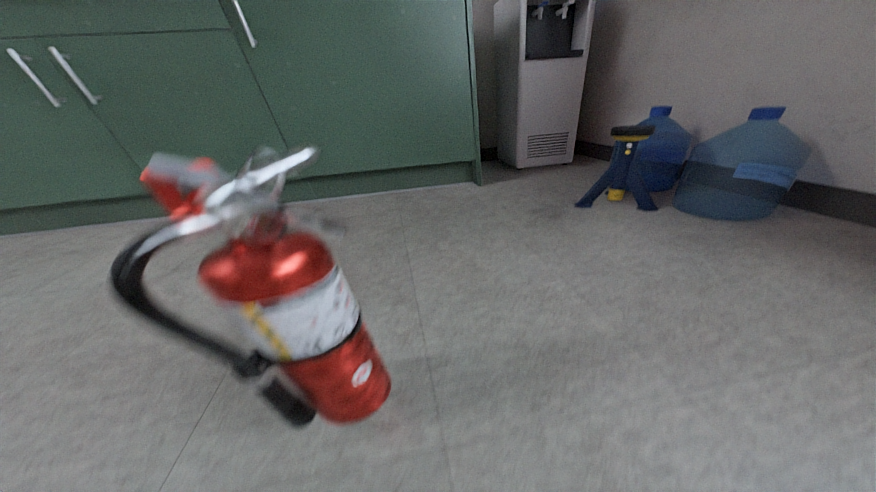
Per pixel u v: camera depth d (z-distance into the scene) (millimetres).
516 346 478
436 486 312
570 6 1259
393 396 411
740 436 335
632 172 941
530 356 457
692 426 348
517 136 1458
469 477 317
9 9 777
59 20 805
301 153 259
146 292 201
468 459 333
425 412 387
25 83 866
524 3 1140
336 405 350
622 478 307
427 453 342
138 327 591
